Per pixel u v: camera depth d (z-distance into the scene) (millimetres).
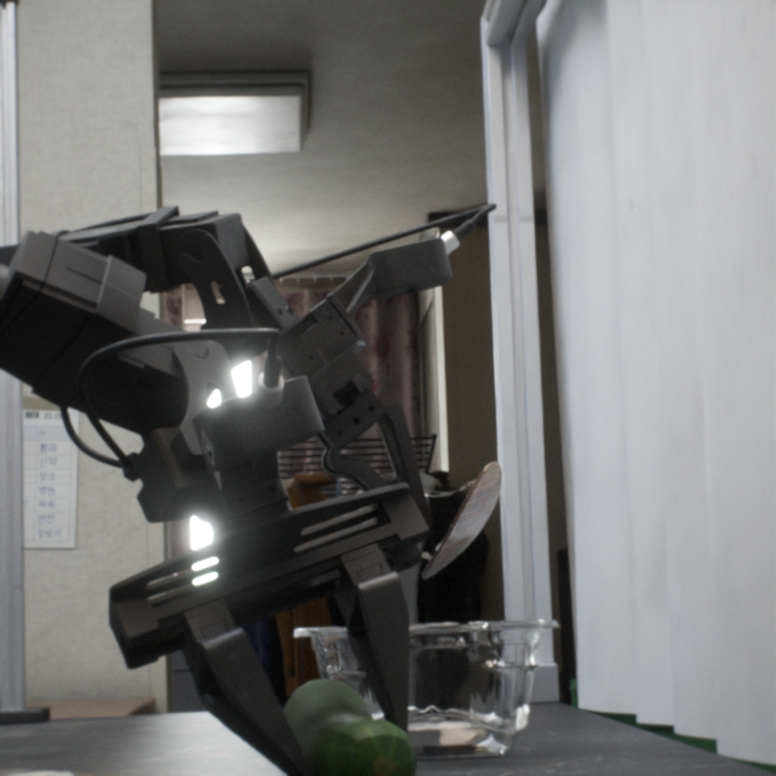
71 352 861
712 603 1069
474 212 1141
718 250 1047
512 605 1729
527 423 1752
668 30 1223
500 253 1769
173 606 817
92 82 2369
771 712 983
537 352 1760
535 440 1749
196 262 1091
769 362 983
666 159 1232
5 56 1761
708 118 1063
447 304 6507
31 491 2300
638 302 1365
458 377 6478
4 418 1715
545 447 6465
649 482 1352
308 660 5821
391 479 6106
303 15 4327
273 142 5227
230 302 1091
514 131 1787
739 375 1019
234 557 839
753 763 2777
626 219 1381
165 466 850
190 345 889
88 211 2348
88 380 874
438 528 5857
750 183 1003
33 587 2288
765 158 985
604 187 1518
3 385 1719
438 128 5375
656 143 1253
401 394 7495
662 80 1236
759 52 990
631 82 1373
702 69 1074
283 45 4548
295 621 5737
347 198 6234
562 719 1434
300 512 832
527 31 1751
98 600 2290
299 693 886
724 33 1038
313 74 4798
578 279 1591
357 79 4856
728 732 1038
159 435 856
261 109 4885
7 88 1758
